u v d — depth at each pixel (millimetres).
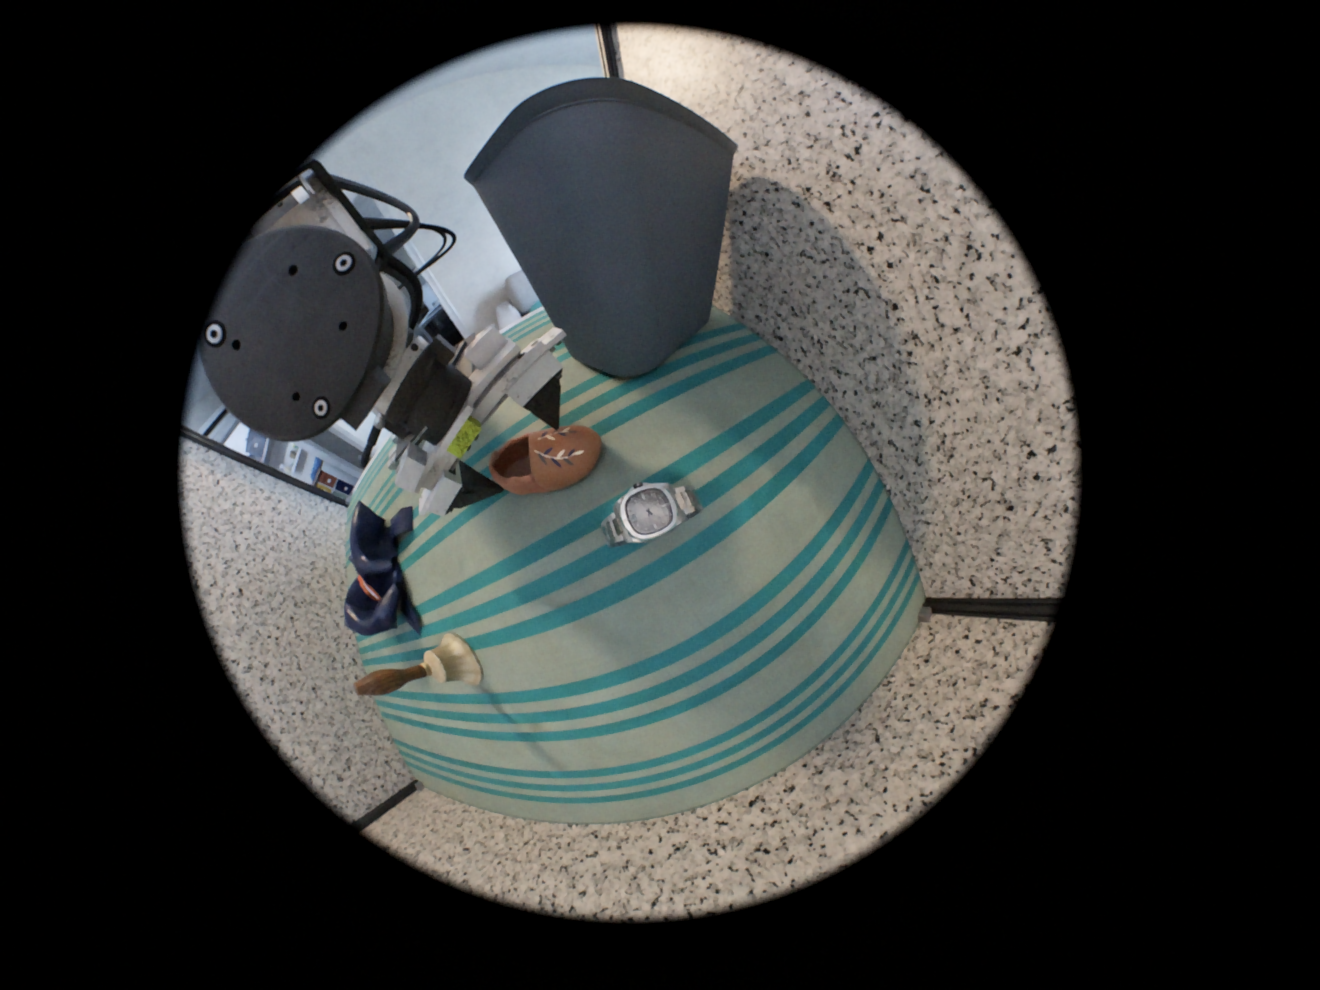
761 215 108
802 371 256
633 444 244
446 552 224
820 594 154
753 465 219
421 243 420
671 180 57
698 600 180
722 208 104
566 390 287
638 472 232
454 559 220
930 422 76
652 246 112
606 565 203
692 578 189
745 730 100
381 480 310
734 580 182
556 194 54
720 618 170
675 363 282
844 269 85
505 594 200
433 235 432
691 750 99
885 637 94
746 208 113
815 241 87
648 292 156
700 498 215
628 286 143
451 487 150
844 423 219
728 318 319
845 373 179
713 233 134
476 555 219
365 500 305
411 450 111
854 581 146
